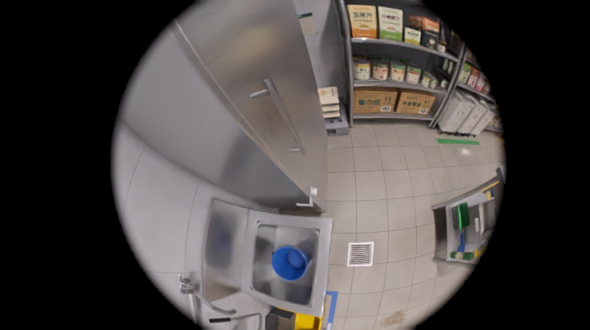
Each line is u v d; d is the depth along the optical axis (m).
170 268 0.185
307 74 0.553
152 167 0.232
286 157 0.304
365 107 1.240
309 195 0.509
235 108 0.143
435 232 0.705
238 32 0.110
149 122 0.128
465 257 0.236
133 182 0.147
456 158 0.917
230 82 0.126
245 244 0.650
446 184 0.860
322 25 0.809
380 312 0.478
